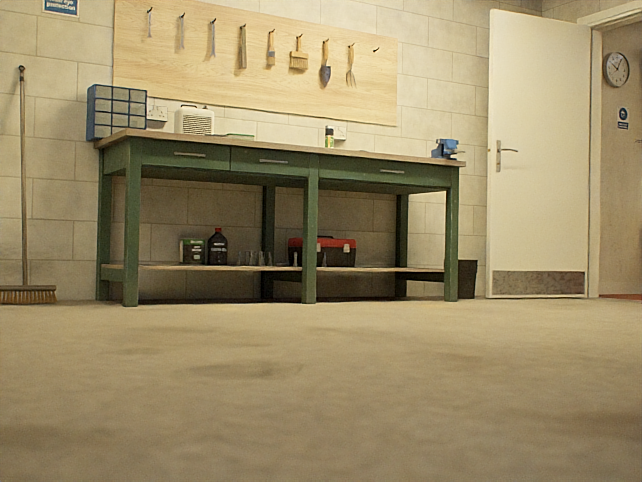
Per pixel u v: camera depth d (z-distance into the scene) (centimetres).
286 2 516.0
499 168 548.5
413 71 566.7
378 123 549.8
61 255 443.9
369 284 546.6
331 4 533.1
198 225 484.6
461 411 146.7
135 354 218.4
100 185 448.8
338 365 204.6
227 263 493.9
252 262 484.4
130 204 400.7
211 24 488.4
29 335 261.0
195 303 440.0
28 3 436.1
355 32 540.9
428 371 197.0
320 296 527.1
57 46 443.7
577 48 580.3
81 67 450.2
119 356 213.6
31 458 107.9
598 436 128.2
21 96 428.3
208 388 166.2
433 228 574.6
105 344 240.2
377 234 550.2
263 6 507.7
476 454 114.9
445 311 415.1
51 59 442.0
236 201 497.3
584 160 582.0
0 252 427.9
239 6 499.3
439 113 578.2
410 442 121.5
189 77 481.0
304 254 454.5
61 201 444.1
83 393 157.5
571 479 102.8
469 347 251.3
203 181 480.4
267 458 110.4
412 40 566.5
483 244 598.2
